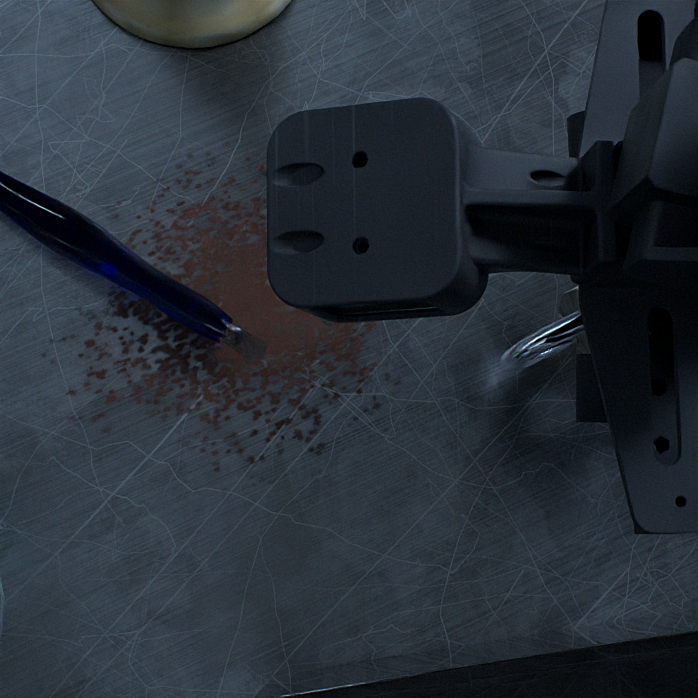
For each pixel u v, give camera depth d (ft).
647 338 1.230
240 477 1.589
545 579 1.587
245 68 1.675
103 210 1.635
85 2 1.679
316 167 1.143
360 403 1.611
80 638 1.548
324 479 1.593
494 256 1.130
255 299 1.623
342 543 1.582
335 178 1.129
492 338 1.633
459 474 1.603
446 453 1.606
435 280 1.093
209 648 1.554
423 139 1.111
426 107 1.114
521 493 1.603
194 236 1.636
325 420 1.605
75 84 1.660
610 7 1.269
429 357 1.625
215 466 1.589
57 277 1.618
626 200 1.075
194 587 1.564
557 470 1.610
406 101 1.119
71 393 1.592
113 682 1.542
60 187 1.637
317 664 1.557
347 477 1.595
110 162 1.646
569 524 1.600
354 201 1.122
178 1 1.632
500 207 1.114
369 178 1.120
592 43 1.705
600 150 1.129
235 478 1.588
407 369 1.621
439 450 1.606
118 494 1.578
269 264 1.137
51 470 1.579
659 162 1.017
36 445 1.583
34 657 1.542
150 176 1.646
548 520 1.599
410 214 1.106
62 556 1.563
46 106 1.654
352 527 1.586
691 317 1.237
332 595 1.571
